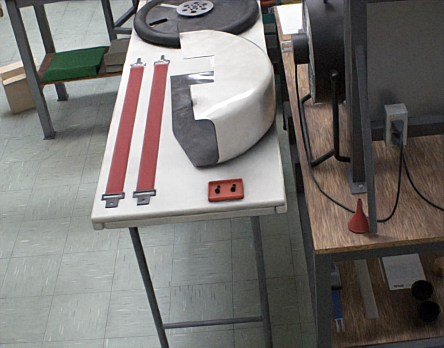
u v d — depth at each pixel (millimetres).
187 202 1752
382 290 2198
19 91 3654
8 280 2664
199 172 1847
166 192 1795
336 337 2070
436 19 1664
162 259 2669
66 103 3728
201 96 1847
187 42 2120
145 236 2787
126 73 2343
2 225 2946
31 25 4673
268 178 1792
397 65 1743
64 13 4763
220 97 1832
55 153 3347
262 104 1864
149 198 1778
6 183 3195
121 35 4339
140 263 1929
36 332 2431
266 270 2558
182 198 1768
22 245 2825
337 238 1757
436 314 2045
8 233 2898
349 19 1640
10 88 3621
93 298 2540
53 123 3577
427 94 1795
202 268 2605
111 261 2691
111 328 2413
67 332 2417
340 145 2075
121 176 1871
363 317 2119
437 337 2022
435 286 2180
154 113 2110
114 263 2680
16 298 2580
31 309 2525
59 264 2709
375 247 1734
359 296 2191
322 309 1871
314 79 1862
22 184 3173
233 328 2353
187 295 2502
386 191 1880
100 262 2693
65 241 2816
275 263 2581
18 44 3142
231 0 2656
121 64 3286
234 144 1834
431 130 1815
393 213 1763
